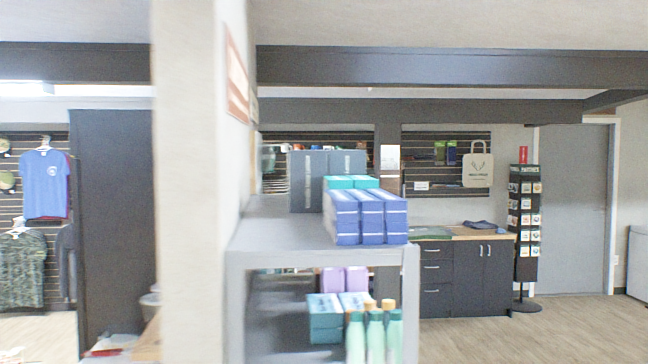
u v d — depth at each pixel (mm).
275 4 2583
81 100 4378
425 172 5856
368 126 5775
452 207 5937
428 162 5850
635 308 5686
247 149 2113
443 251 5247
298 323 1665
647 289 5792
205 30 1001
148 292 2722
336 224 1159
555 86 3477
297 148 5578
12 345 4684
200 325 1046
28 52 3072
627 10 2727
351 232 1163
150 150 2664
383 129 4647
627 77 3417
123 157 2655
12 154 5443
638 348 4589
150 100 4429
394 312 1209
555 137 6061
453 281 5282
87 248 2676
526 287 6096
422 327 5117
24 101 4355
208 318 1047
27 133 5439
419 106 4660
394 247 1141
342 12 2696
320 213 1685
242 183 1772
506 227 6015
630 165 6090
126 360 2218
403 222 1173
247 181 2091
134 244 2695
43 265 5376
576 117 4800
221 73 1102
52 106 4378
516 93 4520
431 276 5256
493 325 5169
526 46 3278
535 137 5946
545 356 4422
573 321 5280
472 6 2645
